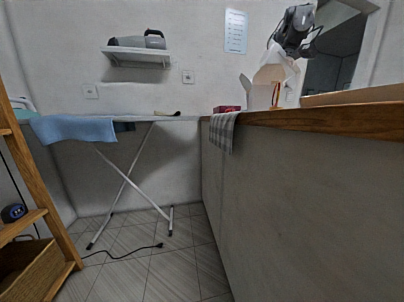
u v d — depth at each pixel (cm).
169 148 112.2
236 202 47.9
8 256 57.8
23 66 73.6
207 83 102.5
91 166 102.1
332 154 16.1
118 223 107.4
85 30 75.7
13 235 42.6
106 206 115.6
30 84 77.3
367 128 11.4
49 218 58.2
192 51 93.0
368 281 13.0
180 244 89.9
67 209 103.1
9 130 43.9
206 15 87.7
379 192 12.1
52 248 58.3
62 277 60.1
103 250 83.7
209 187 94.7
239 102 113.3
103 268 73.7
